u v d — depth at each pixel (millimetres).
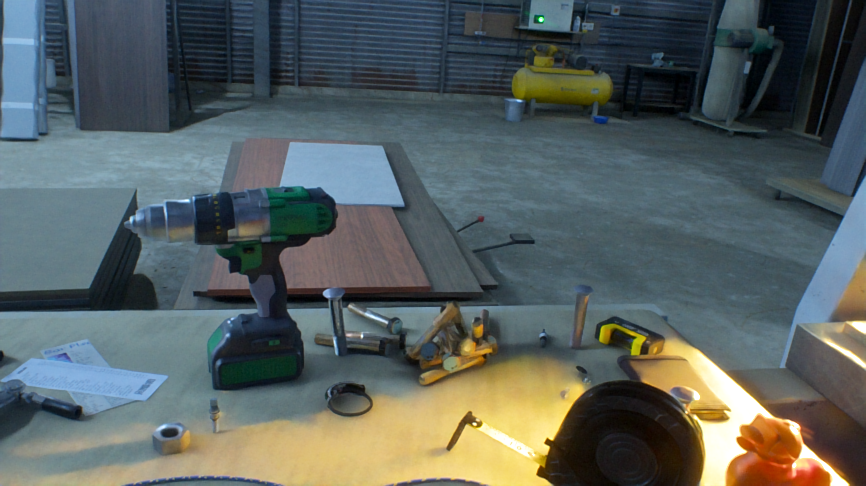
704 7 10210
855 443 1101
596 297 3438
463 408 778
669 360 890
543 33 9824
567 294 3448
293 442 696
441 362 836
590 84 9076
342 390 782
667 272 3856
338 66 9536
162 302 3024
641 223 4748
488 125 8236
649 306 1140
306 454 679
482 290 2014
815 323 1117
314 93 9530
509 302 3302
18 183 4584
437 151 6560
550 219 4677
